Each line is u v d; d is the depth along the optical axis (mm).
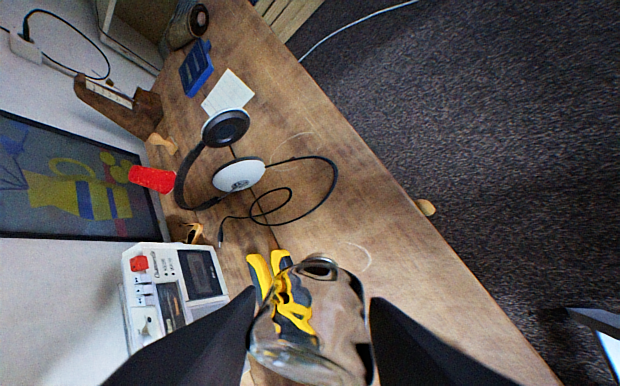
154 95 532
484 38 507
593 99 409
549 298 445
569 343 429
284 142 278
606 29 399
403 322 54
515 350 145
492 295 500
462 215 535
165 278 289
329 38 772
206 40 402
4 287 297
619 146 391
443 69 558
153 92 534
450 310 168
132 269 287
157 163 564
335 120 231
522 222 469
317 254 126
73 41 691
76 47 685
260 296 284
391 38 639
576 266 423
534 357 140
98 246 409
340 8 744
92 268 382
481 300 156
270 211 290
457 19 539
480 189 513
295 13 829
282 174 280
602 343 351
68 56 637
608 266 399
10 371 263
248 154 325
